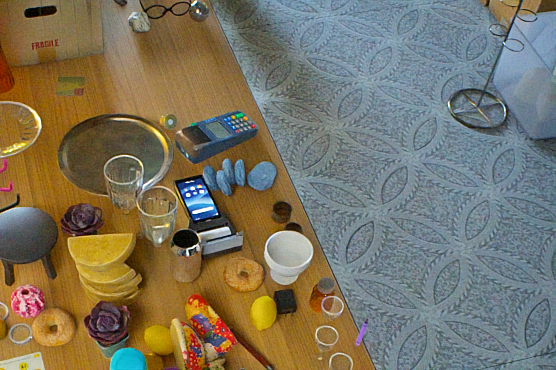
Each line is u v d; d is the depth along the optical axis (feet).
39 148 6.127
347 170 9.388
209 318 5.027
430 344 8.038
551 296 8.393
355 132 9.755
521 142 9.710
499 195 9.201
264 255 5.559
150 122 6.235
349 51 10.645
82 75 6.616
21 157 6.072
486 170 9.426
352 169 9.399
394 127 9.817
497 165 9.477
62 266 5.487
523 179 9.354
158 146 6.132
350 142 9.655
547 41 10.404
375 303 8.315
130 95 6.479
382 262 8.621
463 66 10.514
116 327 4.869
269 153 6.121
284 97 10.099
